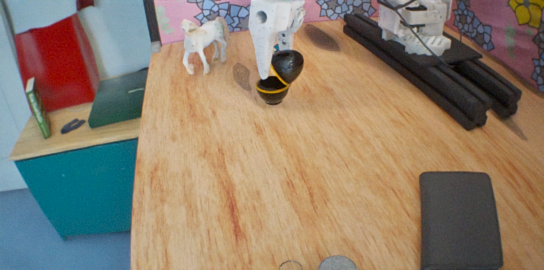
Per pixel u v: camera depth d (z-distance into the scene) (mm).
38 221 1193
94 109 956
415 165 339
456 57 449
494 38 552
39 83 946
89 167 951
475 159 338
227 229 289
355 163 348
